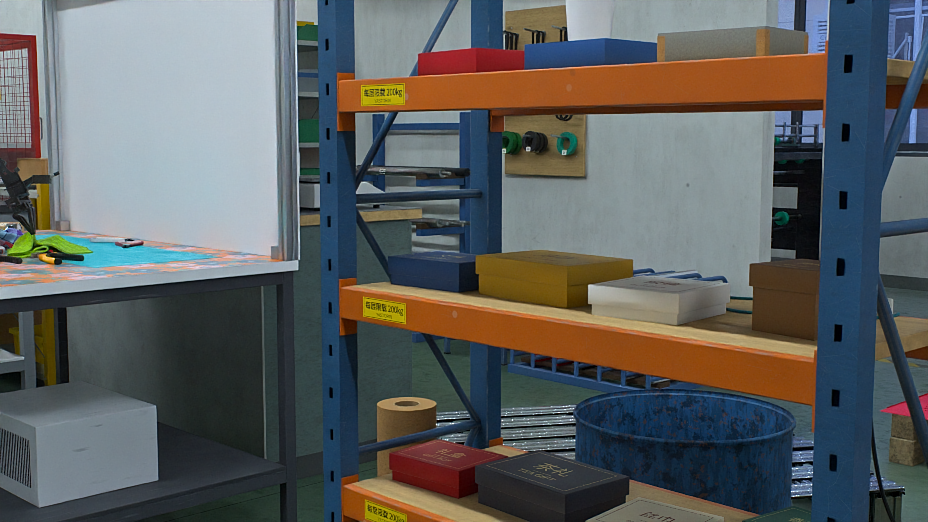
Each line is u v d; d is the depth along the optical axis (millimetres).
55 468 2880
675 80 1422
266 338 3731
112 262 3103
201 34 3449
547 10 6102
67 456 2900
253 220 3328
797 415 4770
